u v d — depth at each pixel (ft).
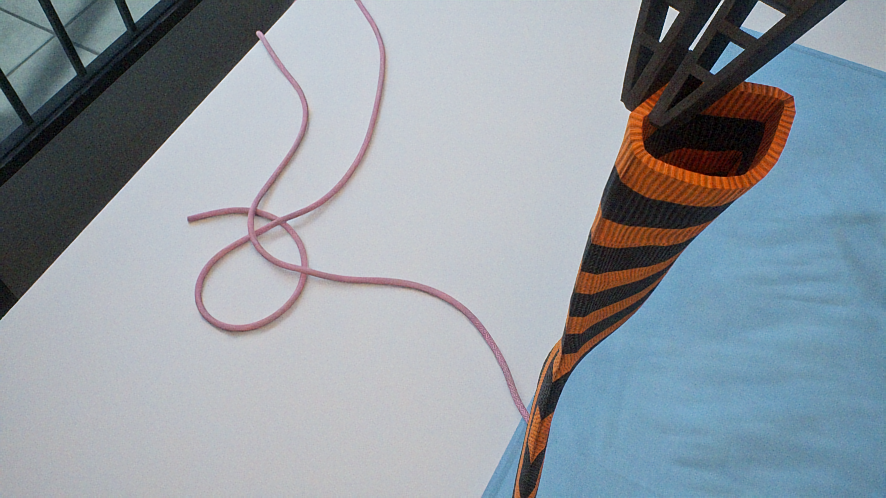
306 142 2.552
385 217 2.390
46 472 2.003
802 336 2.147
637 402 2.060
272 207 2.420
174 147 2.554
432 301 2.235
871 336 2.142
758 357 2.118
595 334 1.222
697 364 2.112
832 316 2.177
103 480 1.989
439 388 2.097
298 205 2.421
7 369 2.156
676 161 0.980
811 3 0.746
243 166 2.507
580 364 2.120
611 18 2.819
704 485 1.943
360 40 2.791
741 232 2.328
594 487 1.947
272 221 2.354
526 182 2.447
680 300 2.214
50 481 1.990
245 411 2.076
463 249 2.324
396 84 2.676
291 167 2.500
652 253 0.996
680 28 0.810
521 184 2.443
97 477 1.993
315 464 1.997
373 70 2.713
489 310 2.216
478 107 2.613
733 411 2.041
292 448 2.021
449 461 1.993
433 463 1.992
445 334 2.180
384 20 2.842
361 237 2.354
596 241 0.958
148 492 1.970
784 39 0.786
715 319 2.181
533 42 2.765
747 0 0.803
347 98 2.648
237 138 2.568
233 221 2.396
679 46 0.826
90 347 2.185
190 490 1.970
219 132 2.583
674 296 2.221
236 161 2.518
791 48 2.717
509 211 2.391
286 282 2.279
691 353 2.129
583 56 2.724
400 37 2.794
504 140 2.537
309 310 2.229
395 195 2.432
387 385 2.105
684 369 2.105
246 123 2.601
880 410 2.033
